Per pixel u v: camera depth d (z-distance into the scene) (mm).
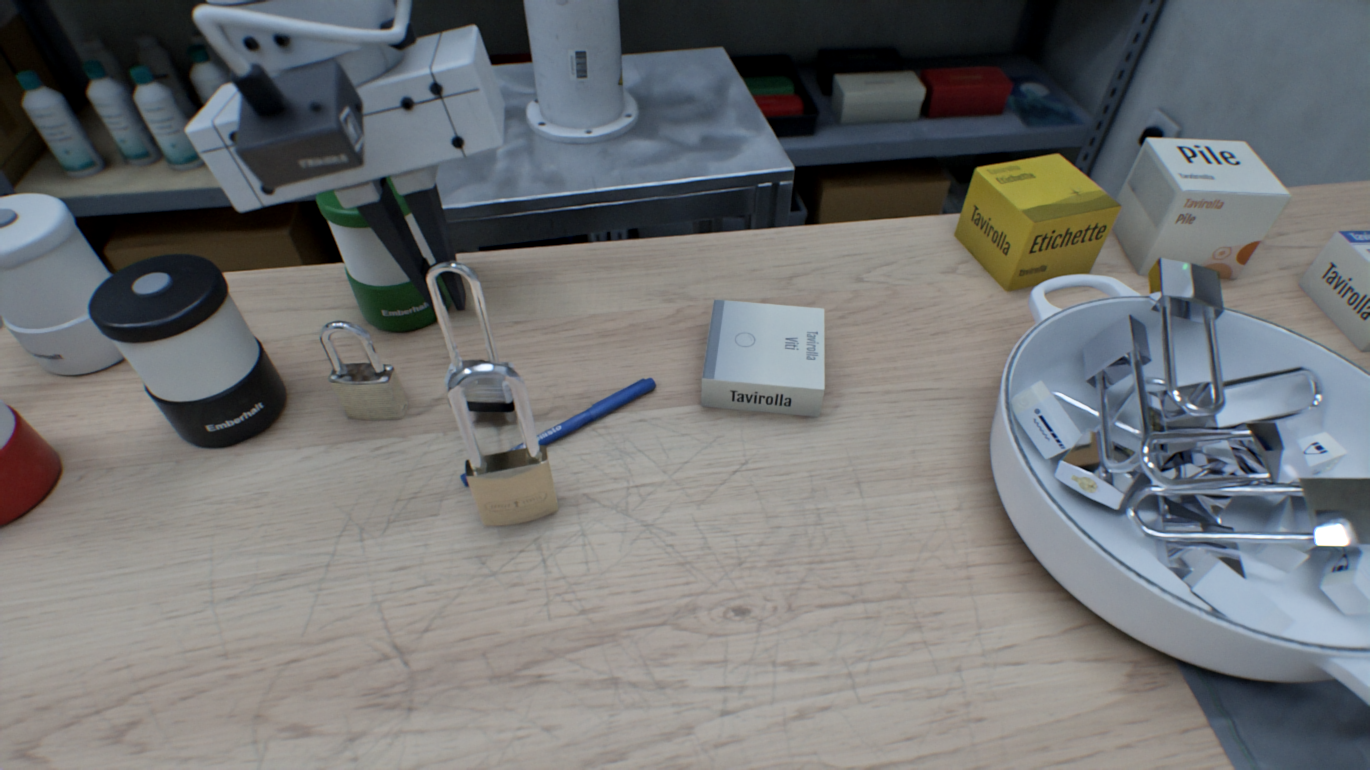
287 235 1613
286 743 385
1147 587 378
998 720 400
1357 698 410
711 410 546
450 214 745
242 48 339
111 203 1433
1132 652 427
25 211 507
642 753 385
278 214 1658
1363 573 423
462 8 1657
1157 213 637
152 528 470
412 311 583
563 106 810
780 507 489
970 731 396
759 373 530
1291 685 415
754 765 382
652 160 803
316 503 485
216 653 417
